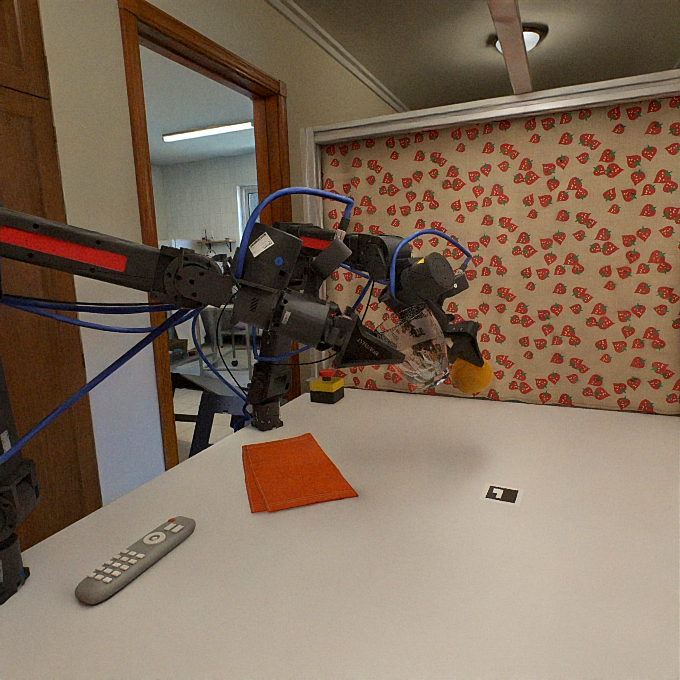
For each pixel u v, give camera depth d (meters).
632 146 1.037
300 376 3.039
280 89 2.662
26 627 0.510
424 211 1.236
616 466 0.837
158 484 0.828
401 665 0.447
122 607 0.535
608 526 0.658
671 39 3.360
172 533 0.645
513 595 0.532
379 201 1.280
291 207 2.822
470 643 0.469
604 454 0.887
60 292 1.554
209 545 0.645
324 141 1.259
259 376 1.042
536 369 1.179
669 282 1.042
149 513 0.733
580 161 1.074
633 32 3.230
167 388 1.973
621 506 0.707
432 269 0.712
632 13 2.966
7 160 1.393
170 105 4.407
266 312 0.550
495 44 3.279
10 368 1.421
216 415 3.631
